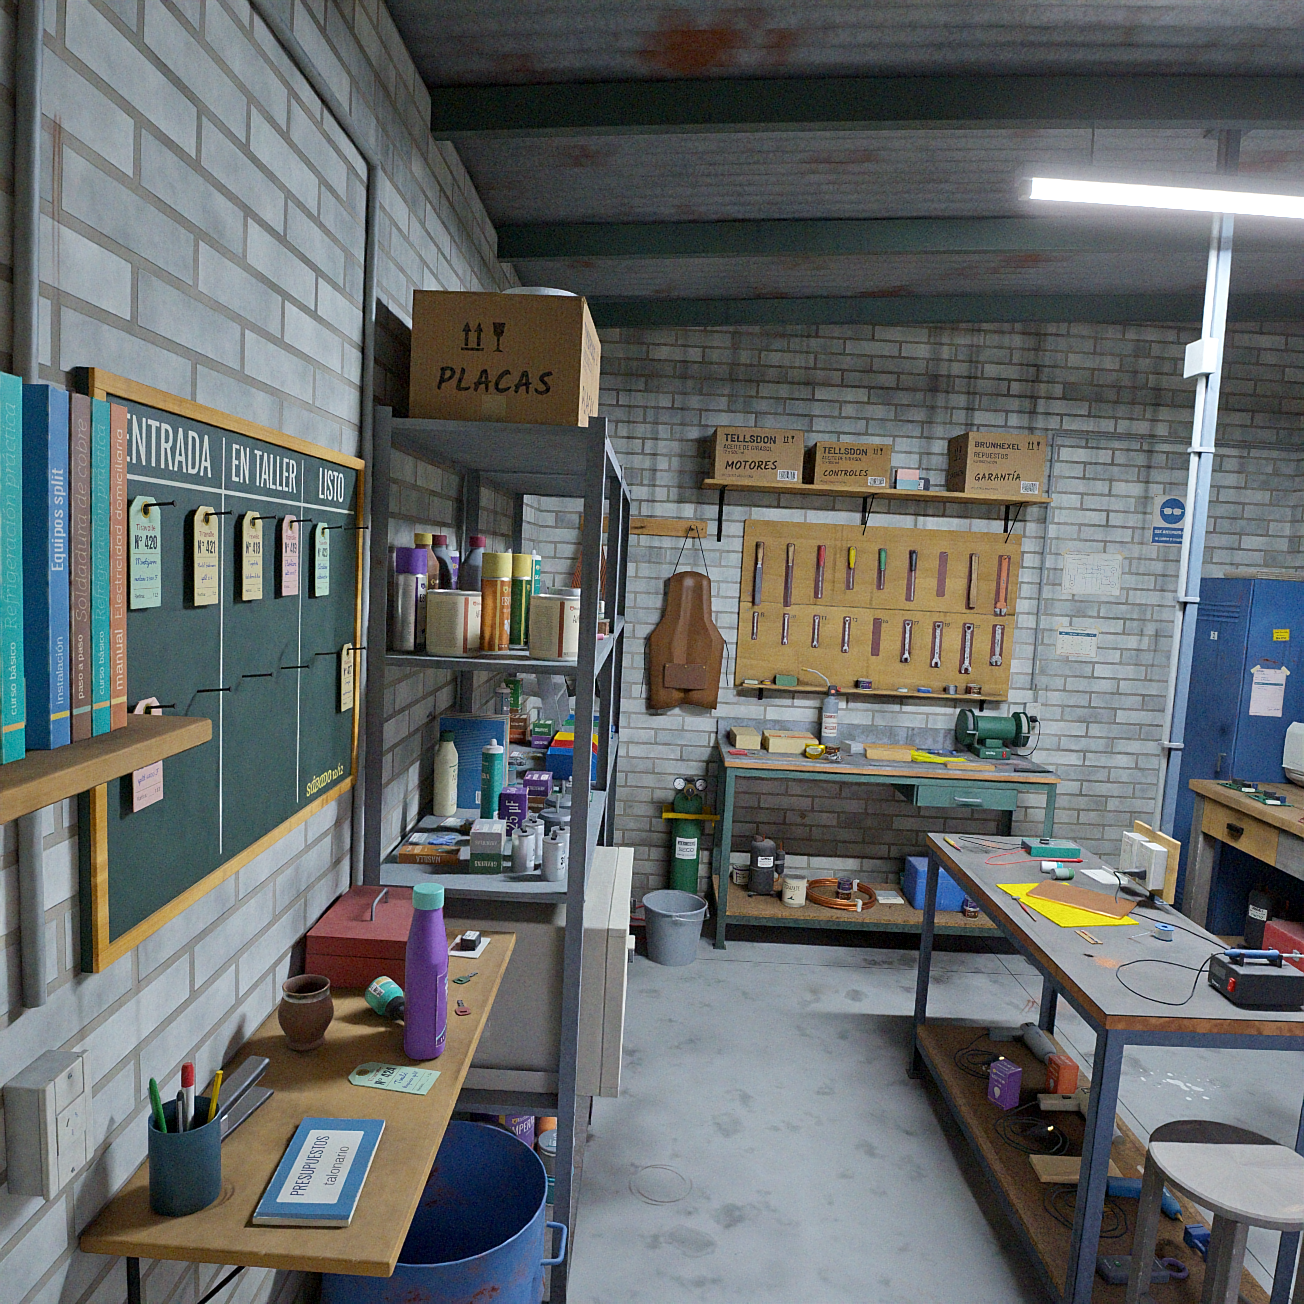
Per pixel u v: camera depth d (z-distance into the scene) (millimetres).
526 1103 1947
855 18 1910
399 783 2211
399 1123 1210
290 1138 1164
